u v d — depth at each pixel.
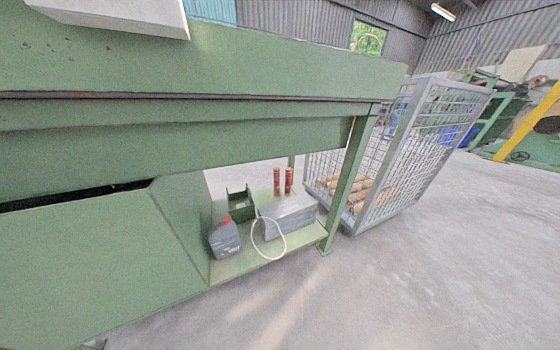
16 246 0.217
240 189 1.366
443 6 3.970
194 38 0.177
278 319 0.548
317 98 0.291
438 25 4.490
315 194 1.059
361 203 0.874
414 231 0.937
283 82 0.248
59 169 0.228
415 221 1.017
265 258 0.593
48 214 0.216
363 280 0.674
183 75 0.189
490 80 2.200
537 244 0.844
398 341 0.496
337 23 3.405
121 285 0.338
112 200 0.244
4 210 0.329
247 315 0.558
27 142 0.200
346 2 3.273
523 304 0.583
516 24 3.304
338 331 0.520
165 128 0.263
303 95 0.275
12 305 0.255
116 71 0.163
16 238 0.212
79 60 0.148
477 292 0.626
